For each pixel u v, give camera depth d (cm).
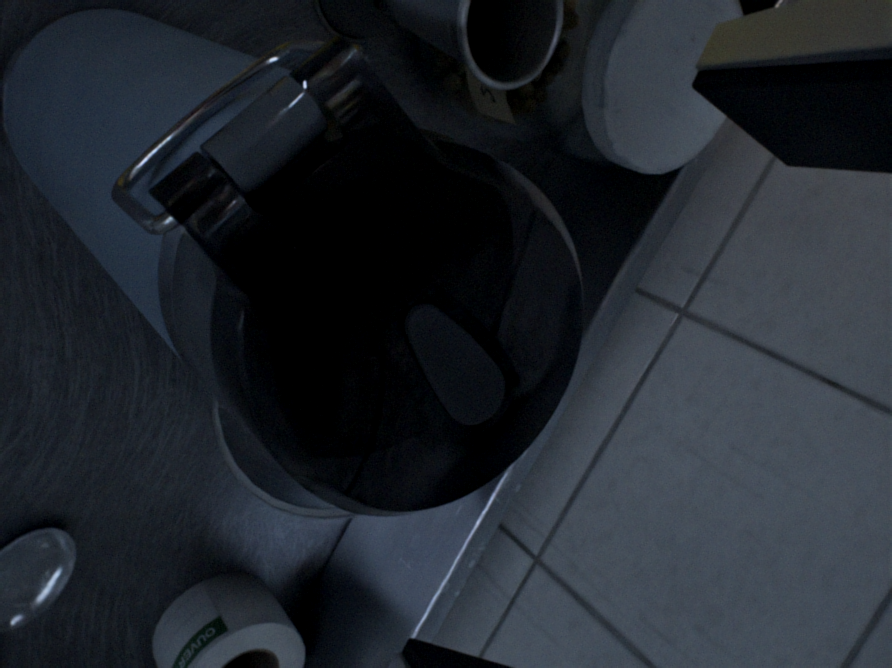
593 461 45.5
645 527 42.2
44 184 27.9
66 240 36.6
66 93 25.7
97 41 27.2
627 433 44.5
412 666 8.9
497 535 48.3
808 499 37.4
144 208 15.8
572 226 47.4
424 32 33.3
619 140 34.3
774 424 39.4
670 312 45.0
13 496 39.8
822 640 35.3
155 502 44.3
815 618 35.7
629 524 42.9
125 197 16.8
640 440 43.9
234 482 46.6
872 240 38.9
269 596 48.9
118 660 47.0
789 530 37.5
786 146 9.2
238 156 14.8
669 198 43.8
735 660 37.4
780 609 36.8
